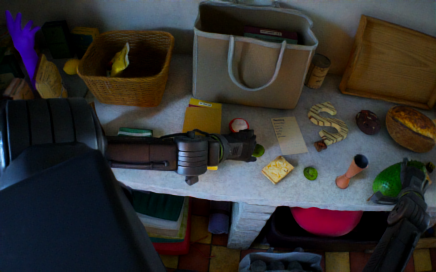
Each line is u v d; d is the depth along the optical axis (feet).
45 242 0.404
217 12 2.771
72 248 0.406
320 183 2.546
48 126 0.666
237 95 2.866
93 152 0.520
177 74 3.241
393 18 2.681
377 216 3.888
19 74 2.958
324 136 2.816
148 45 3.025
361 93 3.246
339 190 2.514
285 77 2.617
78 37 3.013
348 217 3.344
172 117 2.868
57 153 0.601
